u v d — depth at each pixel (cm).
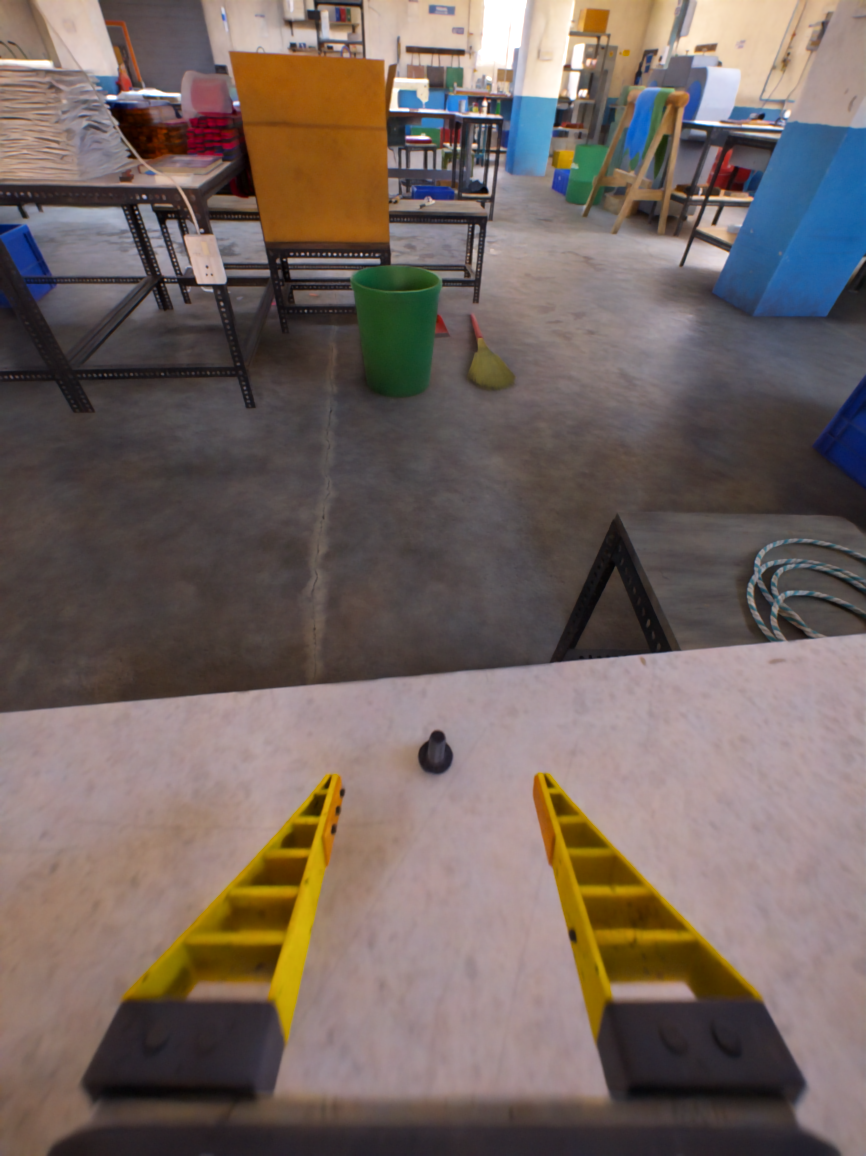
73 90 132.3
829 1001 13.4
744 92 683.3
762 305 286.4
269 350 226.5
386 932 14.1
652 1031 8.6
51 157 129.8
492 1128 7.1
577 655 93.2
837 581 58.8
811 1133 7.2
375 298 166.7
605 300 300.8
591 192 487.7
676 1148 6.8
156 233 380.7
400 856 15.5
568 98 783.0
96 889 14.6
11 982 13.0
